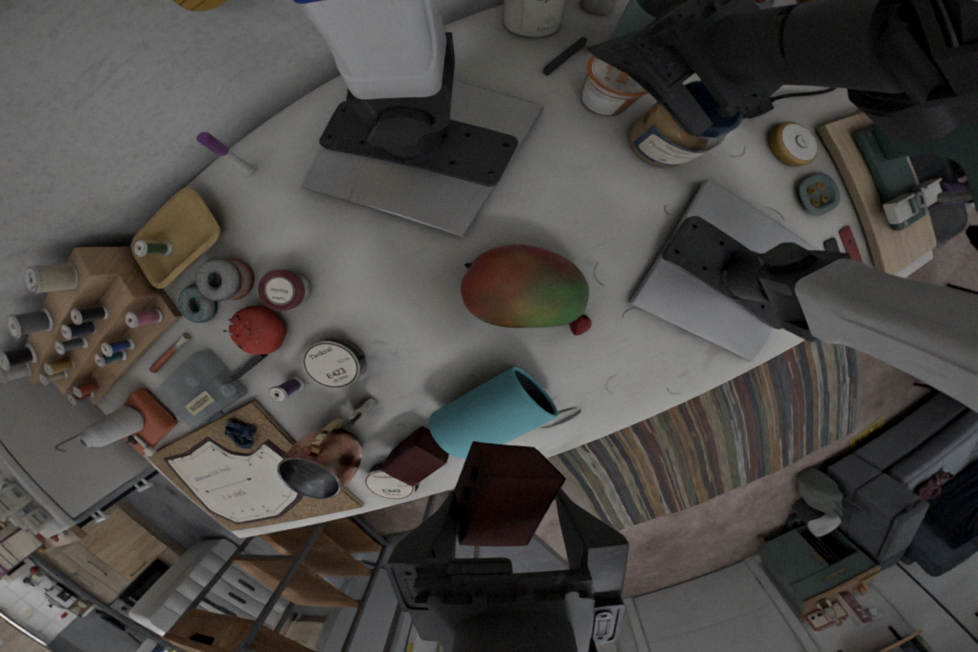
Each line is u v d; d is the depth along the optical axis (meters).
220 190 0.331
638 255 0.333
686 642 1.223
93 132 0.171
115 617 1.087
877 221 0.260
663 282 0.327
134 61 0.131
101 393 0.448
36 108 0.106
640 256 0.333
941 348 0.079
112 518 1.598
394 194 0.314
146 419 0.428
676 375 0.378
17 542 0.527
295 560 1.043
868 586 0.870
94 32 0.083
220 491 0.501
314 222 0.342
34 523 0.279
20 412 0.345
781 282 0.194
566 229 0.330
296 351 0.400
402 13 0.085
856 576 0.844
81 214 0.254
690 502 1.375
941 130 0.066
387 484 0.439
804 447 1.233
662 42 0.119
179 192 0.307
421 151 0.272
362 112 0.177
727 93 0.139
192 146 0.282
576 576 0.119
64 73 0.098
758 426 1.205
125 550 1.515
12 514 0.261
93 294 0.314
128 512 1.772
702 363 0.370
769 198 0.292
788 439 1.221
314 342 0.394
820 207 0.278
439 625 0.116
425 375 0.399
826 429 1.192
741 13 0.086
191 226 0.345
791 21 0.064
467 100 0.273
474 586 0.119
